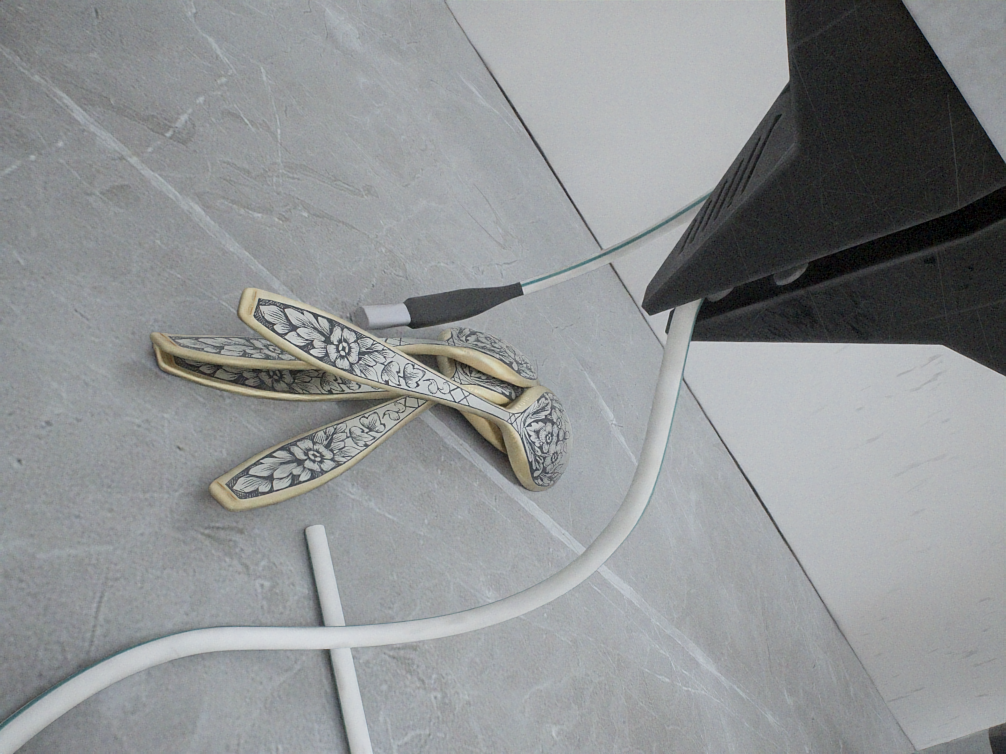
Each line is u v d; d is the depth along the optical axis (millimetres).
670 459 373
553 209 414
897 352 417
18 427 133
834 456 442
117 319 160
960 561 433
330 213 242
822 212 117
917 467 430
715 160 421
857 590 453
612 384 360
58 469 135
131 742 123
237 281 194
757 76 406
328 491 184
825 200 115
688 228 145
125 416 151
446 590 200
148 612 136
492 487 240
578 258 408
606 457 316
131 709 126
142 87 201
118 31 204
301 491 165
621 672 247
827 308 130
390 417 200
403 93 331
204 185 201
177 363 164
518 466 244
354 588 176
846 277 123
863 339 131
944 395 417
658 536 319
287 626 157
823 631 432
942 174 105
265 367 173
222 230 199
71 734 117
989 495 421
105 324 157
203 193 200
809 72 102
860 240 117
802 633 403
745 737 294
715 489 403
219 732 135
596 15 422
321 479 171
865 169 108
